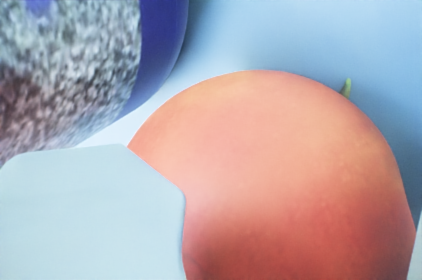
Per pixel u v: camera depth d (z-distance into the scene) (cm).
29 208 11.5
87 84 18.4
